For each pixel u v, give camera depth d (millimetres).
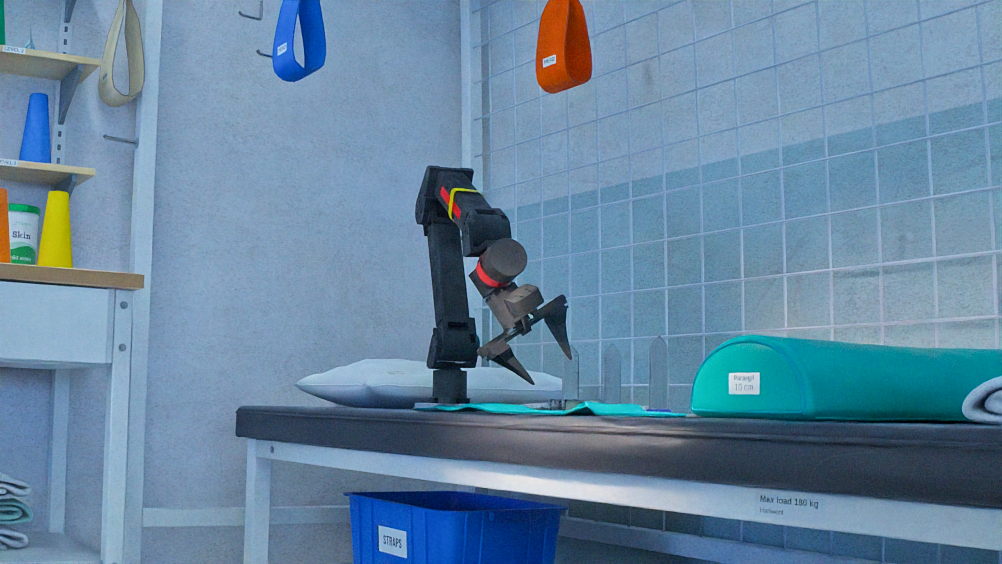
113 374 2015
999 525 843
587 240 2459
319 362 2726
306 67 2231
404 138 2881
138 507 2355
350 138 2814
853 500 981
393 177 2857
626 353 2315
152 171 2430
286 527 2655
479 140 2795
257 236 2686
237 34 2710
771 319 1954
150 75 2446
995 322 1484
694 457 1154
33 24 2503
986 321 1555
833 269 1757
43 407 2443
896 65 1726
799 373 1111
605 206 2409
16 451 2411
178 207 2610
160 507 2533
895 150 1723
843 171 1821
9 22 2481
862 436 958
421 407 1873
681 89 2204
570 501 2445
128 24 2475
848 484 968
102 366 2016
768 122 1985
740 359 1199
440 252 1904
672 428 1190
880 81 1755
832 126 1846
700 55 2156
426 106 2919
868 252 1764
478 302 2751
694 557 1985
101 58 2563
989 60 1568
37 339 1948
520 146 2713
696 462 1150
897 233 1713
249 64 2716
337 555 2705
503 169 2775
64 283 1973
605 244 2401
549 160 2604
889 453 929
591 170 2459
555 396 2121
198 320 2607
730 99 2077
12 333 1930
